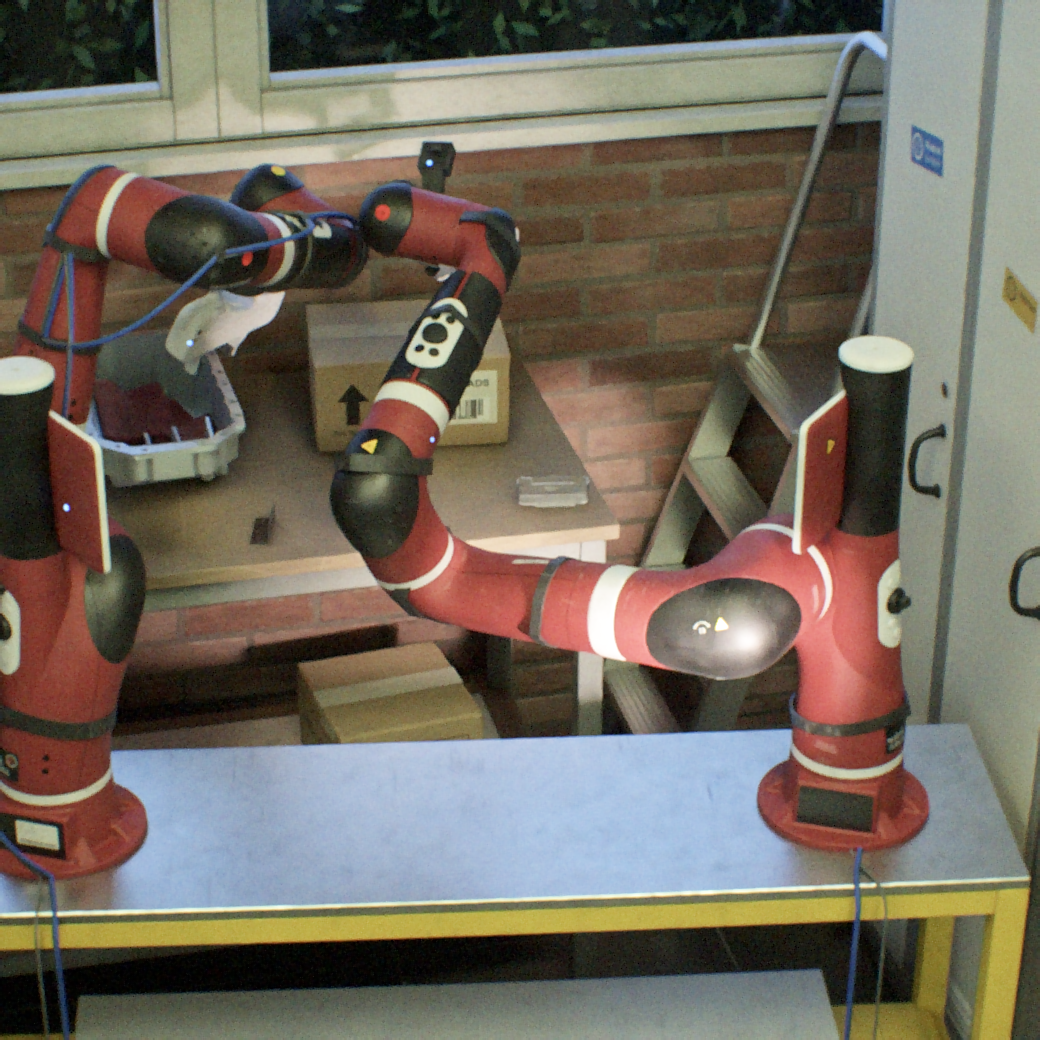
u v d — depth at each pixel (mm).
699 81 3983
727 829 3109
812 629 3023
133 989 3882
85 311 3037
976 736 3416
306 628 4236
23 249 3825
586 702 3641
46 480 2857
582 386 4149
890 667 3023
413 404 3013
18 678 2952
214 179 3846
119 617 2949
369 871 3033
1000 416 3224
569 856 3060
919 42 3343
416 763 3239
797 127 4024
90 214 2978
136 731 4118
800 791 3078
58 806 3012
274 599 4195
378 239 3207
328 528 3493
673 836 3096
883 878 3018
